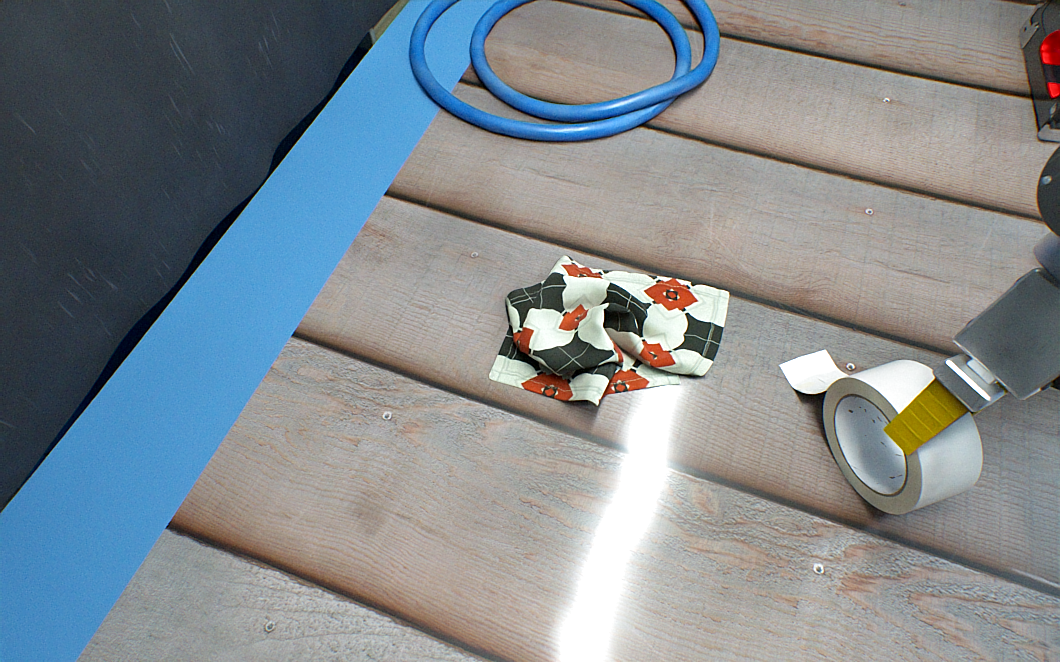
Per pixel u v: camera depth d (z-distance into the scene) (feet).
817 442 1.660
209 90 1.818
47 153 1.459
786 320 1.849
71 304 1.648
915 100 2.317
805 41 2.493
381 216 2.059
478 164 2.172
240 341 1.833
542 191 2.108
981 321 1.177
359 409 1.719
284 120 2.217
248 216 2.070
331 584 1.494
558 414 1.707
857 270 1.937
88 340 1.722
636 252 1.978
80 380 1.721
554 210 2.066
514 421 1.698
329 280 1.934
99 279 1.702
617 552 1.525
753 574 1.497
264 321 1.867
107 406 1.733
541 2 2.635
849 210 2.057
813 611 1.456
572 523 1.561
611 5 2.621
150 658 1.420
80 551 1.541
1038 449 1.646
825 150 2.193
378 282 1.929
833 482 1.607
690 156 2.184
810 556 1.517
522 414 1.708
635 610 1.460
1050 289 1.096
